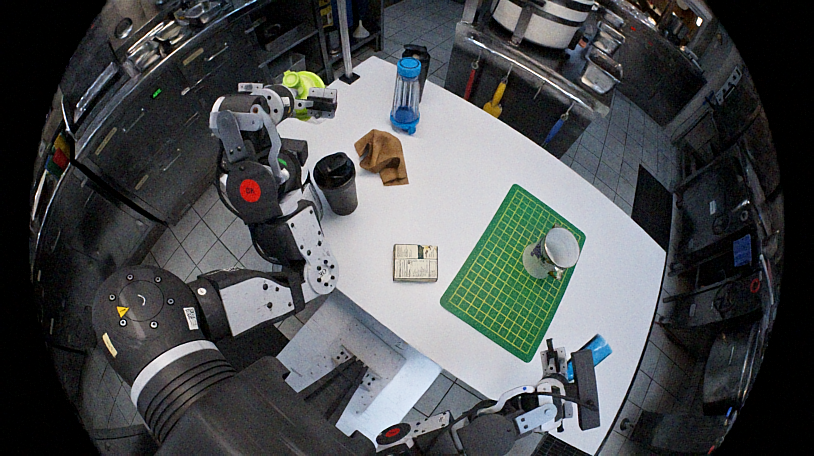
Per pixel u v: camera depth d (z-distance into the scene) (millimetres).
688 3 997
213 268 1319
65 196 568
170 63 770
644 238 771
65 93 420
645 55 1713
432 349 616
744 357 432
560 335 640
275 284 279
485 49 820
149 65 709
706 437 417
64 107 429
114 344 110
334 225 713
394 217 733
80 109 611
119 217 963
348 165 588
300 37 1357
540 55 791
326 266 353
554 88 776
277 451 116
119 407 885
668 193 1785
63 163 507
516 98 956
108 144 703
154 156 987
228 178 254
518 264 704
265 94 291
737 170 886
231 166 251
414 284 671
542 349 625
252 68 1213
